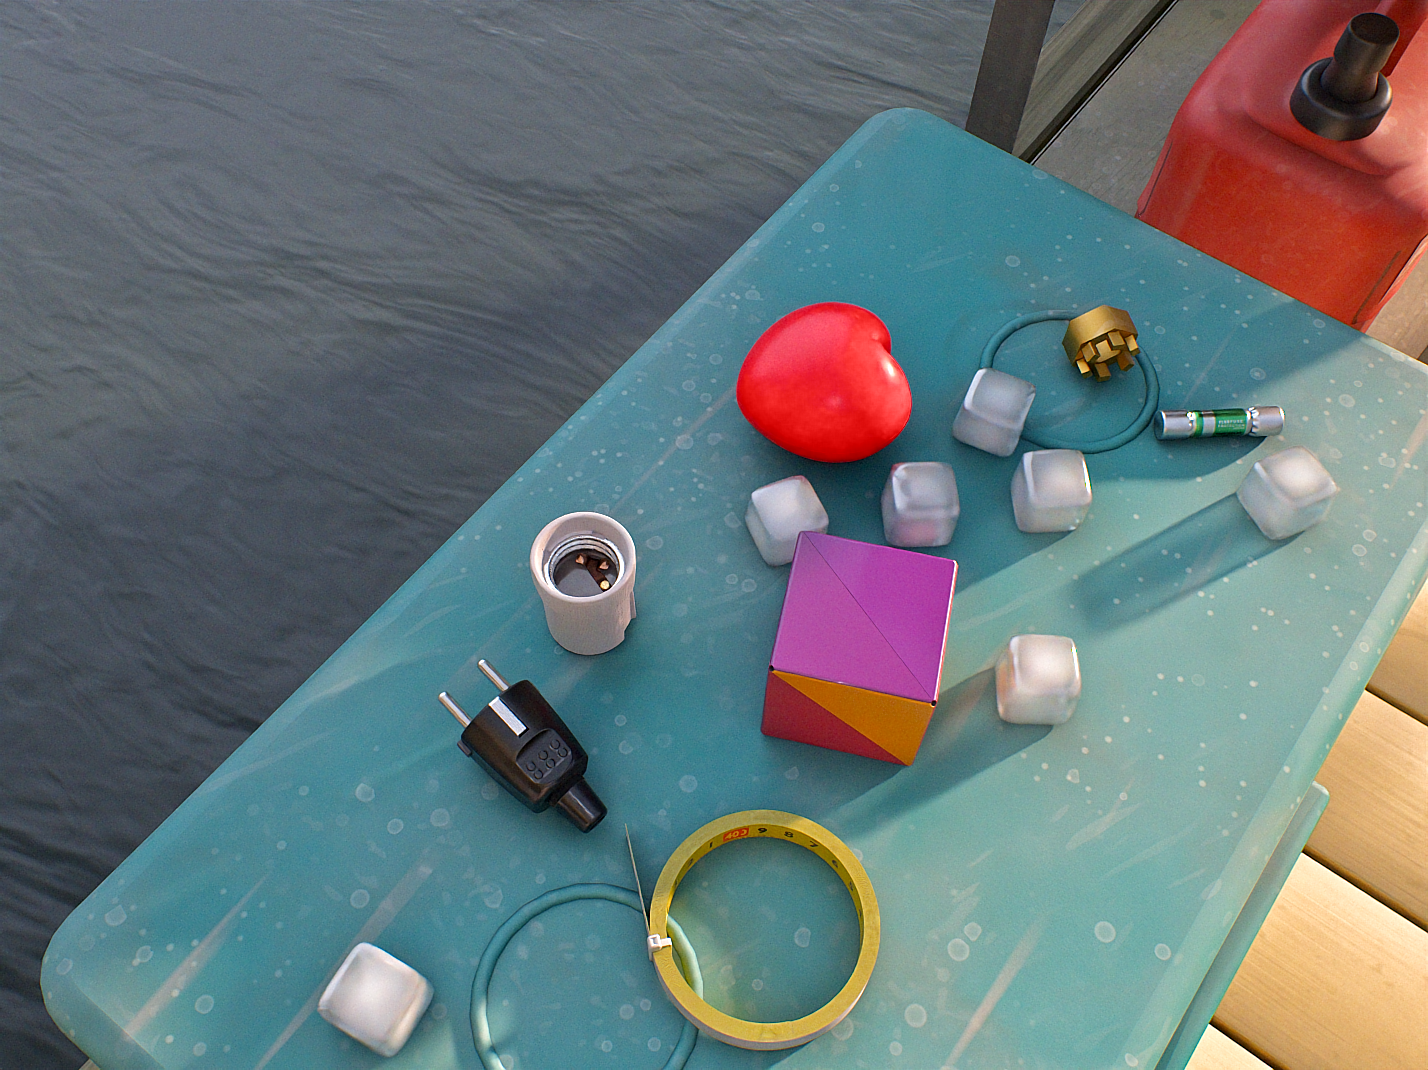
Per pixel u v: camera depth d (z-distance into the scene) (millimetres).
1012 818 517
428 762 523
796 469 596
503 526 578
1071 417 613
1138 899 503
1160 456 603
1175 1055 504
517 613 557
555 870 503
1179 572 573
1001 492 592
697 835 497
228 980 481
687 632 554
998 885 504
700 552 573
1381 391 624
